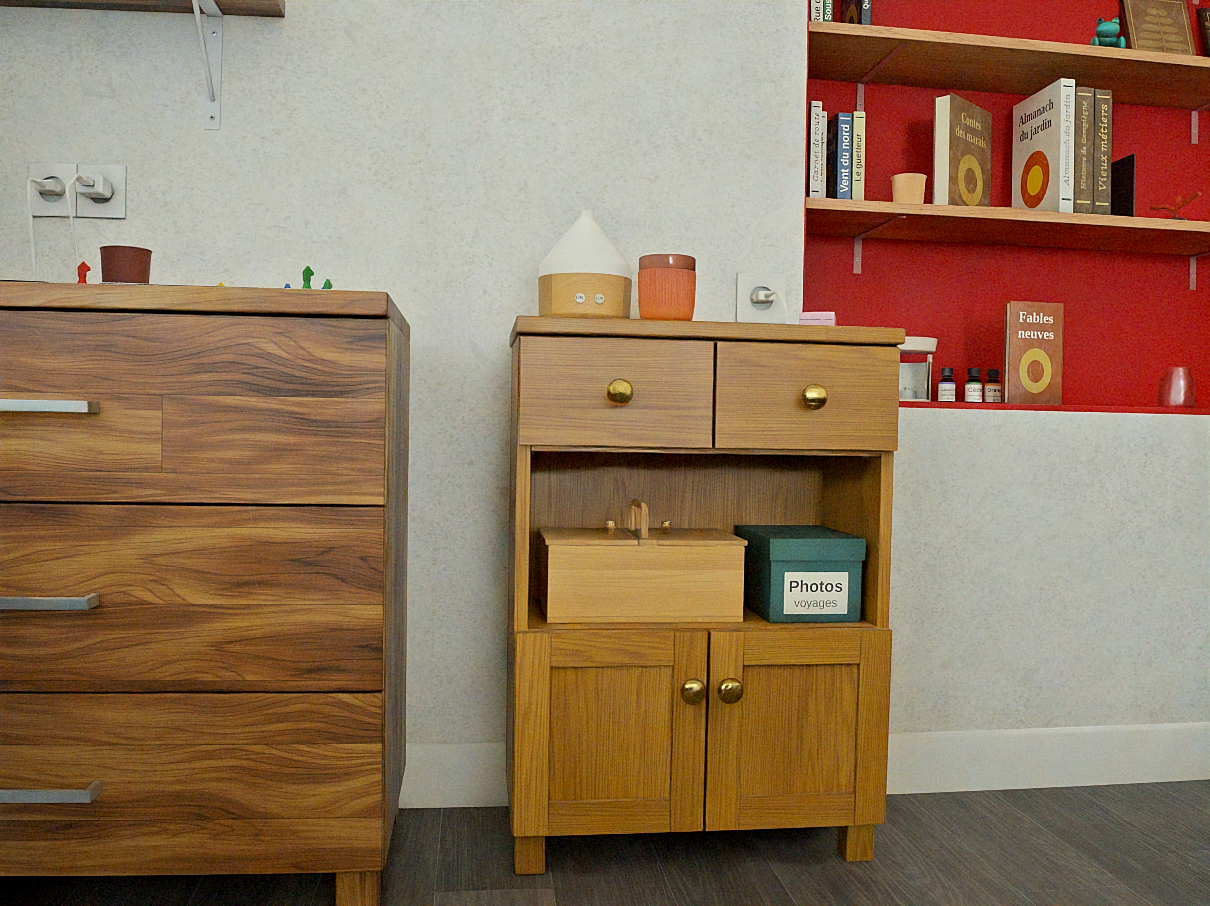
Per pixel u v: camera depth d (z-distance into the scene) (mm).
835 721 1395
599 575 1397
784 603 1420
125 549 1153
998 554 1723
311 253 1569
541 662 1334
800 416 1367
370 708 1192
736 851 1459
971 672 1724
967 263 1948
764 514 1627
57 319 1136
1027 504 1727
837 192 1792
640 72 1623
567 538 1409
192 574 1163
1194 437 1762
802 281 1665
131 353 1147
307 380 1172
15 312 1130
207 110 1539
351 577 1185
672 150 1633
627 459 1597
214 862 1175
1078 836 1519
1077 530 1740
